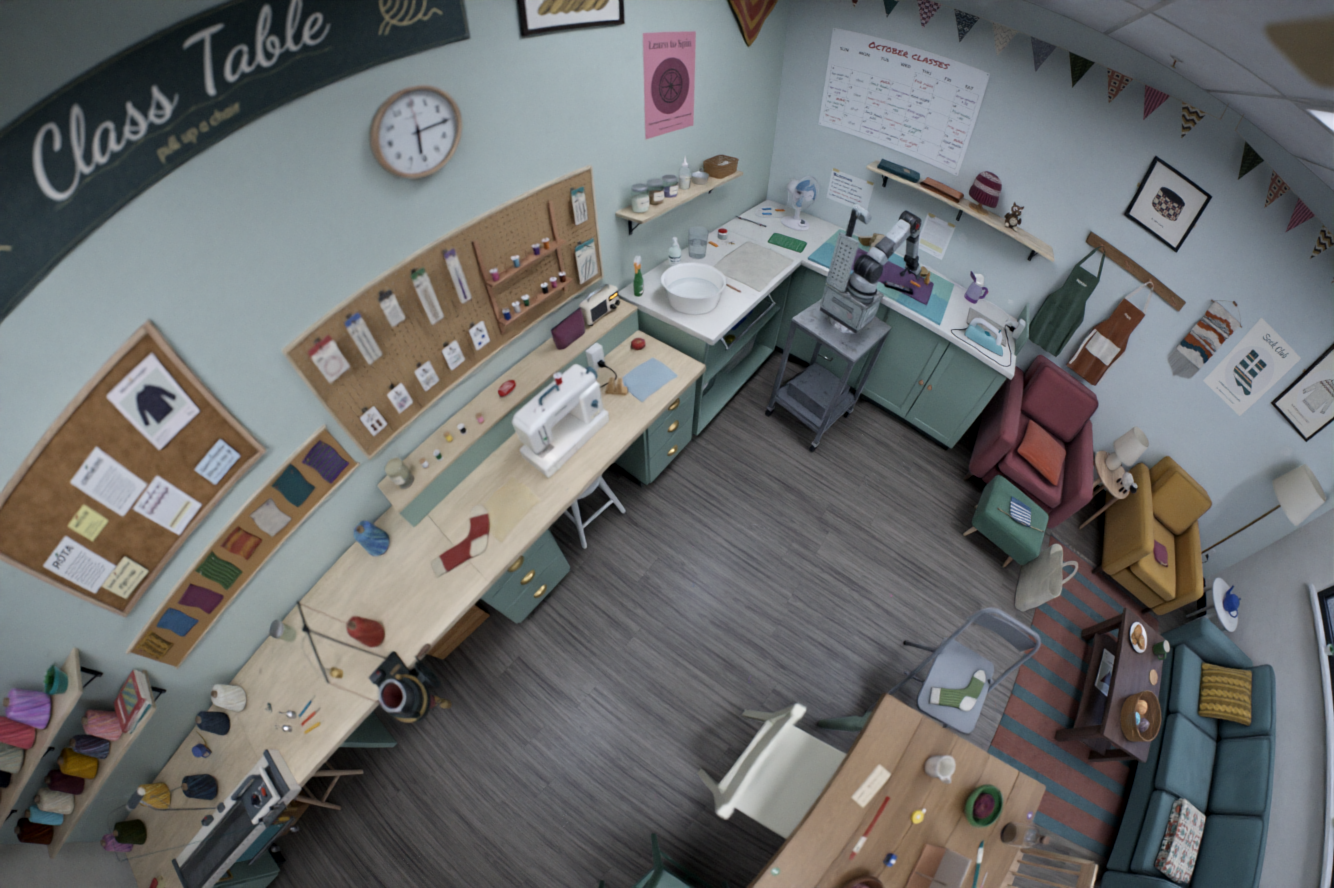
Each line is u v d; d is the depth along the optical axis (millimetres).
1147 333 1560
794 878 912
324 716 1156
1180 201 981
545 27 991
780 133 2528
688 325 2086
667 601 2225
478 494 1729
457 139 1051
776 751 1410
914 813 985
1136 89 824
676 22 1353
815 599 2205
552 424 1640
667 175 1926
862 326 2071
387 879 1244
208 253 651
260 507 1110
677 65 1544
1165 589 1569
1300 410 774
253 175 648
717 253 2481
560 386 1664
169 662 861
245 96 499
